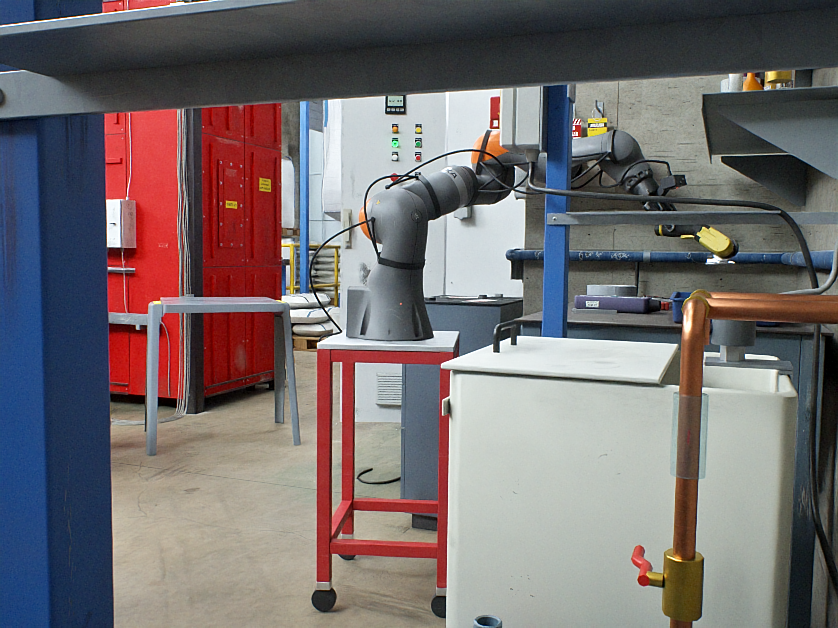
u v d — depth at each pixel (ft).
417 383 9.555
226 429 15.023
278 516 10.138
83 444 1.216
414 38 0.866
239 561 8.655
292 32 0.848
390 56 0.904
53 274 1.148
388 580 8.205
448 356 7.151
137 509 10.339
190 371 16.325
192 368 16.302
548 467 3.258
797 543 4.818
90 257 1.213
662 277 8.357
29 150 1.126
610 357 3.645
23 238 1.141
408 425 9.636
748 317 2.586
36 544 1.174
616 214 4.529
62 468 1.179
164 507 10.433
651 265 8.388
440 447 7.222
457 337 7.966
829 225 5.570
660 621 3.138
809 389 4.735
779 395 2.930
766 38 0.764
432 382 9.484
